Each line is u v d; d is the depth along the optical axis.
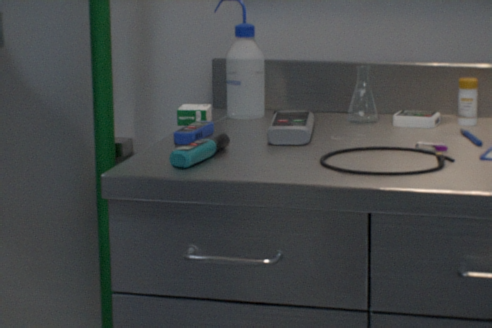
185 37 2.626
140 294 2.103
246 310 2.049
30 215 2.808
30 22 2.712
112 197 2.048
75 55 2.700
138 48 2.659
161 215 2.054
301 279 2.012
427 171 2.011
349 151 2.181
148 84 2.669
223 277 2.048
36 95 2.744
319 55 2.558
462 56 2.482
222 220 2.027
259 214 2.009
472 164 2.070
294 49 2.569
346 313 2.004
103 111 2.598
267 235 2.012
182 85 2.650
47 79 2.729
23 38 2.724
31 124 2.761
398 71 2.492
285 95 2.563
